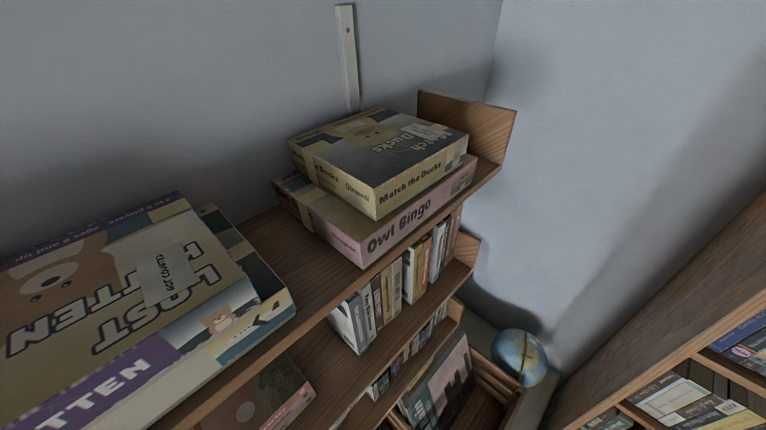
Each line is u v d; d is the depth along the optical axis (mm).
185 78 303
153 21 267
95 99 262
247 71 343
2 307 200
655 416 619
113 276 219
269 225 404
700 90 525
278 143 414
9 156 240
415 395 828
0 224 252
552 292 989
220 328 218
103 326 186
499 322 1281
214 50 311
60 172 266
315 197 370
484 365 1010
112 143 283
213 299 202
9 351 175
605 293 851
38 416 152
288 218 416
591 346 982
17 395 155
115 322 188
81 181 279
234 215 413
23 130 239
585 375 919
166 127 309
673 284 661
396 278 532
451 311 888
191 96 314
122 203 310
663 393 580
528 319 1139
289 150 409
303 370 537
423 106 579
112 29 251
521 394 900
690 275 603
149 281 213
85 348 175
